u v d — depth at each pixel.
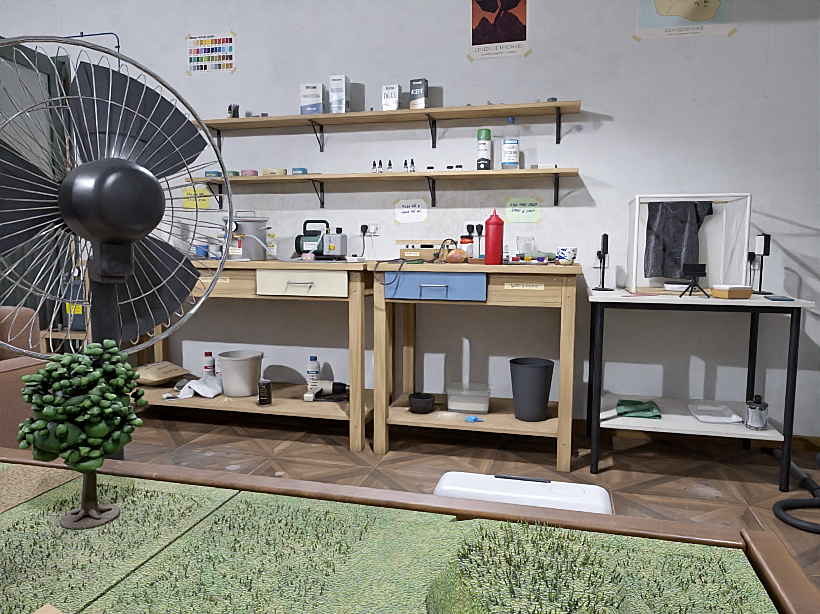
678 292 2.566
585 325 3.020
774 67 2.709
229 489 0.401
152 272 0.871
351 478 2.456
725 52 2.752
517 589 0.197
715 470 2.567
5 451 0.466
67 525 0.345
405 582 0.241
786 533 2.004
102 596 0.278
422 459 2.679
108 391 0.341
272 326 3.452
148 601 0.274
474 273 2.532
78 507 0.371
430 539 0.277
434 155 3.128
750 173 2.773
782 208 2.755
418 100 3.008
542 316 3.069
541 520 0.356
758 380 2.847
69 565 0.305
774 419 2.846
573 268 2.422
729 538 0.333
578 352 3.041
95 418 0.331
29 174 0.738
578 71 2.916
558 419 2.522
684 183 2.846
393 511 0.369
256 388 3.165
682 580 0.294
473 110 2.879
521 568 0.210
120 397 0.353
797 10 2.667
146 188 0.705
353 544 0.328
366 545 0.327
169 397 3.097
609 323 2.991
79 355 0.339
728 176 2.797
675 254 2.809
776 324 2.806
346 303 3.326
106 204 0.677
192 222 3.516
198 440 2.922
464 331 3.176
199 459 2.664
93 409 0.325
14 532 0.339
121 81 0.824
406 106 3.140
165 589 0.284
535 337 3.087
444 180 3.127
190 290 0.920
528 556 0.214
